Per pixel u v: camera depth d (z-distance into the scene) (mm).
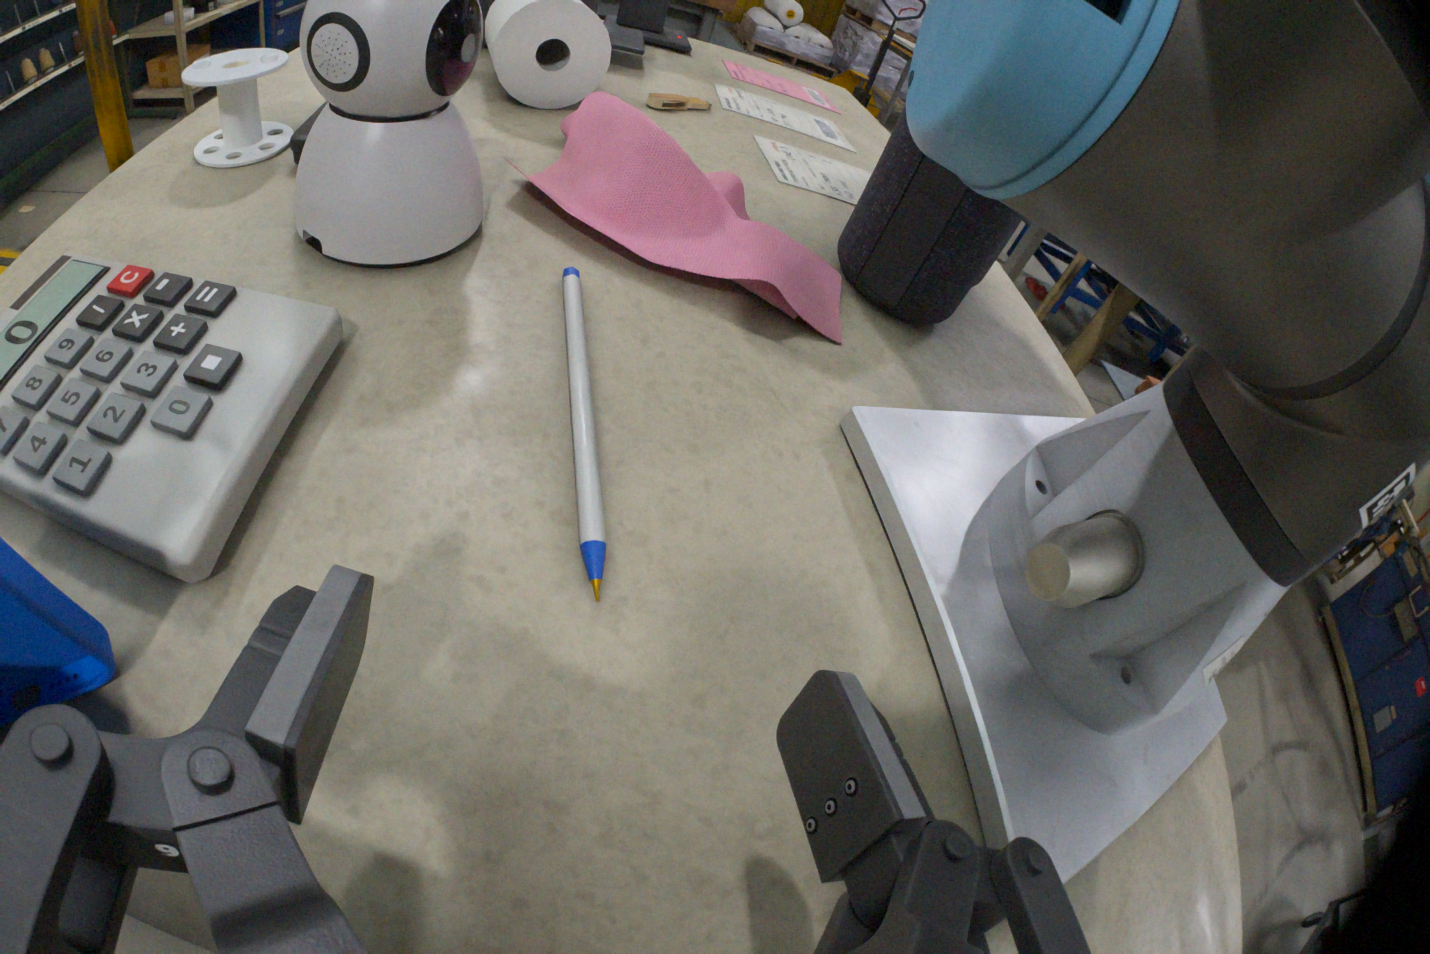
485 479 173
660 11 578
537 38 340
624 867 107
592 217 284
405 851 101
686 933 97
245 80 236
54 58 1551
